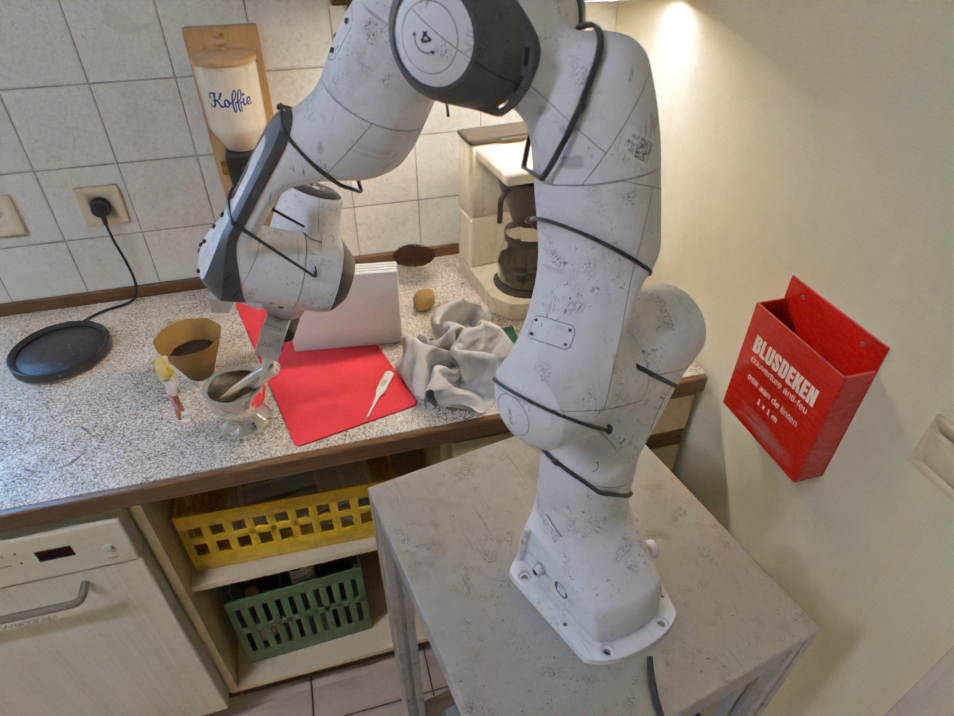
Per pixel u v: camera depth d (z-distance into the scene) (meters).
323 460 1.021
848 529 0.916
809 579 1.017
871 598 0.894
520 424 0.561
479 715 0.674
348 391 1.126
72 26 1.063
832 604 0.974
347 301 1.164
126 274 1.352
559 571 0.736
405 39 0.453
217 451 1.015
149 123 1.187
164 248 1.340
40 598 1.053
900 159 0.737
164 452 1.013
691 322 0.625
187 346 1.157
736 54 0.976
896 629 0.859
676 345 0.608
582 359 0.541
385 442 1.036
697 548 0.841
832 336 0.879
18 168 1.171
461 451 1.132
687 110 1.124
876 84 0.750
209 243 0.705
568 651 0.730
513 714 0.675
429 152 1.373
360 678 1.601
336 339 1.214
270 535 1.304
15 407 1.097
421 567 0.818
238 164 1.167
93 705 1.286
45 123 1.139
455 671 0.711
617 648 0.723
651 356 0.588
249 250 0.700
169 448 1.020
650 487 0.924
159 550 1.101
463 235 1.384
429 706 1.407
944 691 0.784
